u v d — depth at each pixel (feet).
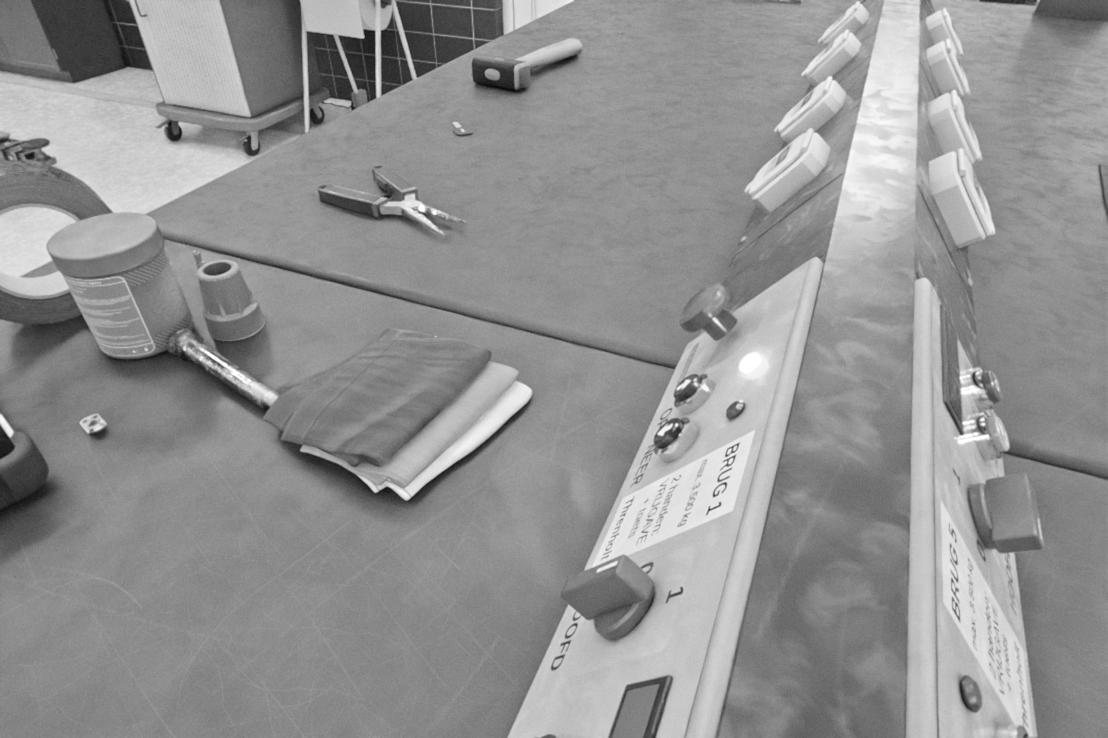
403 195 2.524
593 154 2.947
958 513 1.072
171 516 1.401
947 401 1.217
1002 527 1.099
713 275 2.156
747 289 1.849
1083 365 1.798
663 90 3.662
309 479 1.481
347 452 1.432
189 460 1.525
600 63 4.076
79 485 1.467
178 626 1.209
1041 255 2.259
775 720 0.749
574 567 1.306
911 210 1.743
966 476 1.186
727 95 3.595
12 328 1.923
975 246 2.307
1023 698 1.038
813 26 4.836
